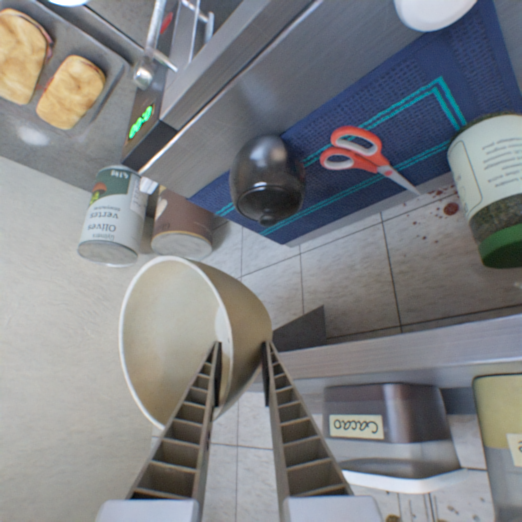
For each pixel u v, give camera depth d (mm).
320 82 362
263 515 623
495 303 462
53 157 899
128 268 1075
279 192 387
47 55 616
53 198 970
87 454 839
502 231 341
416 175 500
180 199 835
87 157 900
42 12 565
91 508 810
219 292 167
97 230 847
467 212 393
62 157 899
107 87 701
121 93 717
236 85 366
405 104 383
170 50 475
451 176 508
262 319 196
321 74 354
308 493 101
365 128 417
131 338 221
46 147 864
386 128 417
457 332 242
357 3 290
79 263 969
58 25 585
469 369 253
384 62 338
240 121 413
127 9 564
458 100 378
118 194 901
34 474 753
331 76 356
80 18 577
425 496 452
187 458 119
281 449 116
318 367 317
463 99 376
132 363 217
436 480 319
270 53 333
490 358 223
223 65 346
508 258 367
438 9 239
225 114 403
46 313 869
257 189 384
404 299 557
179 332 243
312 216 609
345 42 322
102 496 834
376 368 277
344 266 664
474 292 485
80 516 789
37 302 862
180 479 109
